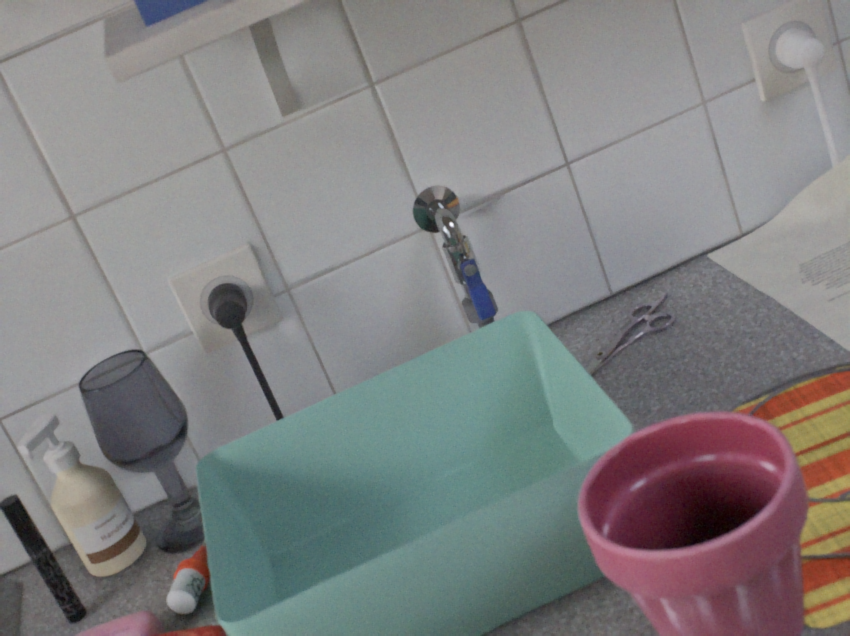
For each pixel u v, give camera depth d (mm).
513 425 1171
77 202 1200
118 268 1229
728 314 1239
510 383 1163
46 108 1166
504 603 955
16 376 1243
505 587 948
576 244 1326
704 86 1299
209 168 1217
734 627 808
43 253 1209
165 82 1181
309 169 1238
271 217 1246
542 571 951
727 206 1350
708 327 1232
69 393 1260
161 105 1187
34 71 1153
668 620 820
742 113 1318
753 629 812
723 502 895
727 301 1261
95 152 1188
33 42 1149
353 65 1214
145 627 1084
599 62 1266
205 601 1138
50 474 1284
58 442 1204
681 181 1329
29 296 1220
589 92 1274
